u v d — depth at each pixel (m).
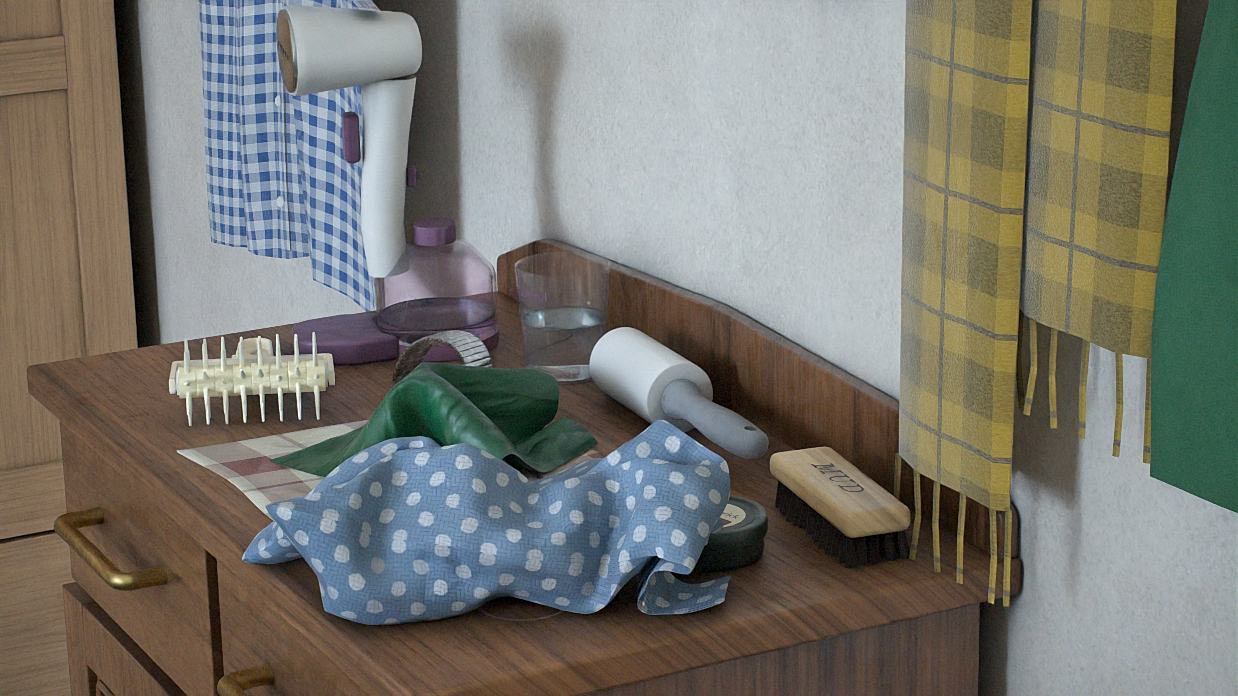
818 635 1.705
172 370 2.053
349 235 2.445
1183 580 1.628
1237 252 1.463
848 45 1.856
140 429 2.039
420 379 1.919
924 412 1.726
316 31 2.095
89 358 2.207
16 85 3.073
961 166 1.654
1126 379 1.646
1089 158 1.564
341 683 1.718
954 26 1.640
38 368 2.184
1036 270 1.622
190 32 2.991
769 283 1.995
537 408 1.984
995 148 1.622
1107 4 1.532
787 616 1.691
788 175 1.949
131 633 2.099
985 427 1.672
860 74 1.849
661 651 1.654
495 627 1.676
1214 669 1.615
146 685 2.075
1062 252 1.597
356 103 2.384
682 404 1.974
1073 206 1.583
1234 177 1.453
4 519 3.192
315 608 1.709
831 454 1.848
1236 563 1.583
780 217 1.967
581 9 2.186
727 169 2.023
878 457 1.873
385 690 1.615
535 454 1.948
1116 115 1.539
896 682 1.759
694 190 2.071
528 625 1.678
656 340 2.127
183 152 3.070
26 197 3.117
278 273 2.867
